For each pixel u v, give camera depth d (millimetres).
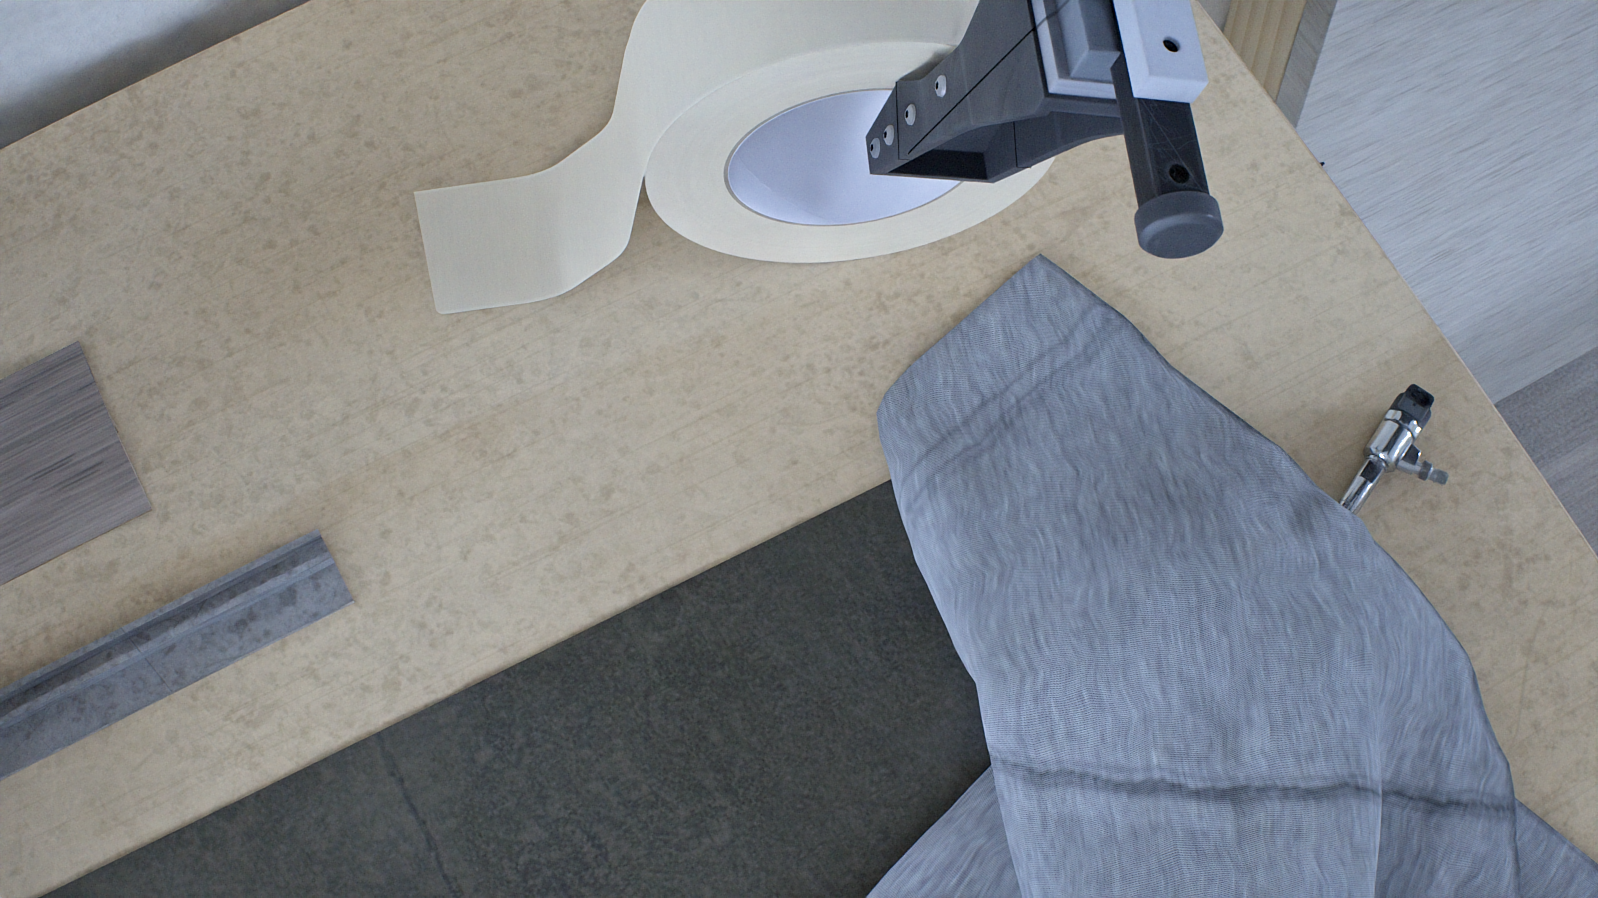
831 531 465
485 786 444
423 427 476
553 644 457
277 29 517
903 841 439
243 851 438
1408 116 847
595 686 452
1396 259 984
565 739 448
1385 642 438
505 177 500
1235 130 504
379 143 504
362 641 457
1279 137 503
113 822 441
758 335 484
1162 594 442
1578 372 1309
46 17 507
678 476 471
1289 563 446
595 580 462
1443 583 460
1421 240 979
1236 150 502
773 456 473
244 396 479
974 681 452
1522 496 468
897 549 463
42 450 468
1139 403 473
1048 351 479
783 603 459
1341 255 491
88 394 474
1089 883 423
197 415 477
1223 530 450
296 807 442
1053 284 486
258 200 498
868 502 468
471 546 465
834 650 455
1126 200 497
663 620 458
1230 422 470
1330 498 456
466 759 446
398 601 460
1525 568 461
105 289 490
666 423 476
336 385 480
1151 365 478
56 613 459
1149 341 483
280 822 441
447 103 508
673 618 458
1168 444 466
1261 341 483
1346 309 486
